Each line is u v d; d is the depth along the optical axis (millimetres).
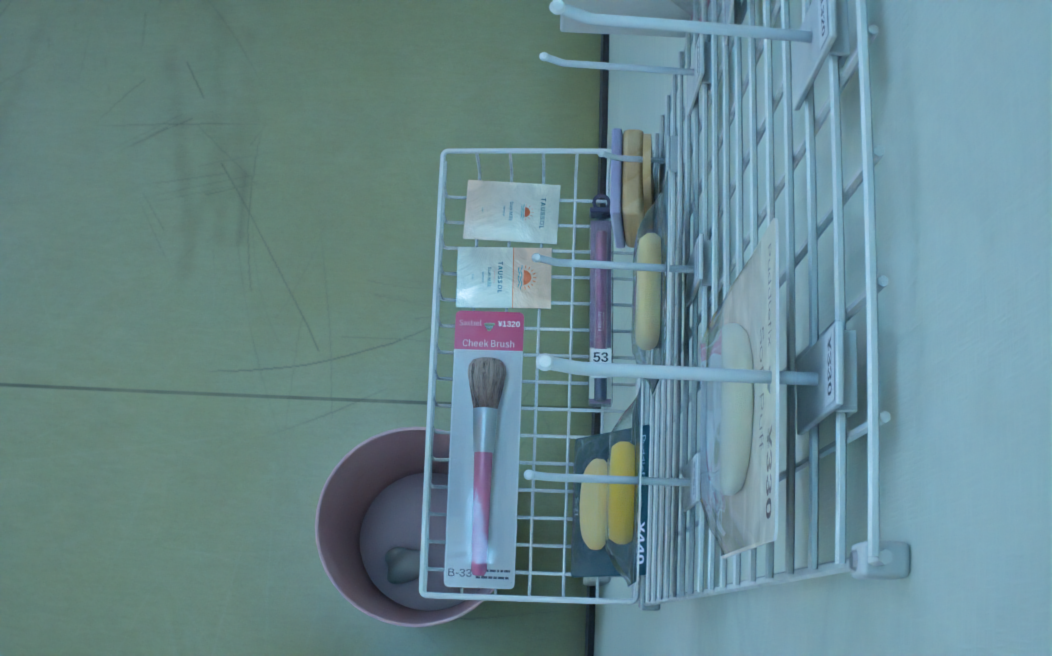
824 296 489
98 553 1770
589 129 1897
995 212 308
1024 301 288
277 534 1780
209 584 1765
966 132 330
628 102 1469
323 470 1798
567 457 1049
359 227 1864
